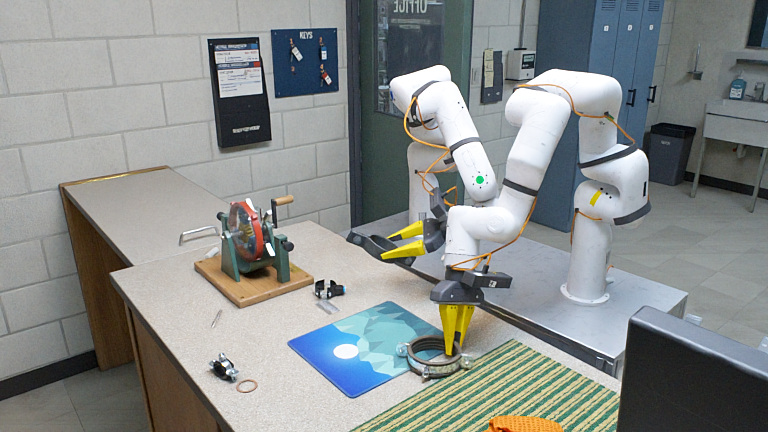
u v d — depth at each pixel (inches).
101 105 94.74
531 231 172.81
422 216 71.66
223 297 57.29
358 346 48.94
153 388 64.06
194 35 101.58
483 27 148.76
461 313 47.86
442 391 43.22
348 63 124.19
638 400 23.07
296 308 55.31
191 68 102.81
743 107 196.97
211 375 45.16
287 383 44.30
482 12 146.87
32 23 85.06
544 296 58.26
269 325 52.34
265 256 62.82
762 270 147.53
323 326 51.96
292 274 60.34
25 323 96.37
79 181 94.74
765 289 137.48
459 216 46.83
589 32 150.57
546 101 45.26
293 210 126.11
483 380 44.51
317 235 72.86
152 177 97.02
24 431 90.05
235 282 58.52
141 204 83.85
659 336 21.16
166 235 72.60
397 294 58.11
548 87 49.32
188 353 48.00
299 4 113.02
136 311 55.36
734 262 152.19
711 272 146.41
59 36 87.91
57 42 87.99
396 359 47.16
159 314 54.02
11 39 83.91
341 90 125.38
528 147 45.31
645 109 180.93
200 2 100.49
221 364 44.13
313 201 128.96
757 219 183.47
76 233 95.52
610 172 49.95
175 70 101.06
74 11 88.27
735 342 20.05
